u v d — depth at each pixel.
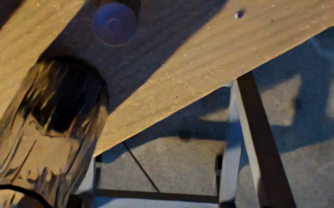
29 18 0.504
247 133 0.938
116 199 1.276
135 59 0.518
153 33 0.509
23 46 0.514
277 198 0.747
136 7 0.460
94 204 1.283
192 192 1.511
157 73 0.523
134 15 0.441
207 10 0.500
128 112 0.539
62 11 0.501
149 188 1.507
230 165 1.240
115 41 0.449
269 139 0.896
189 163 1.477
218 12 0.501
